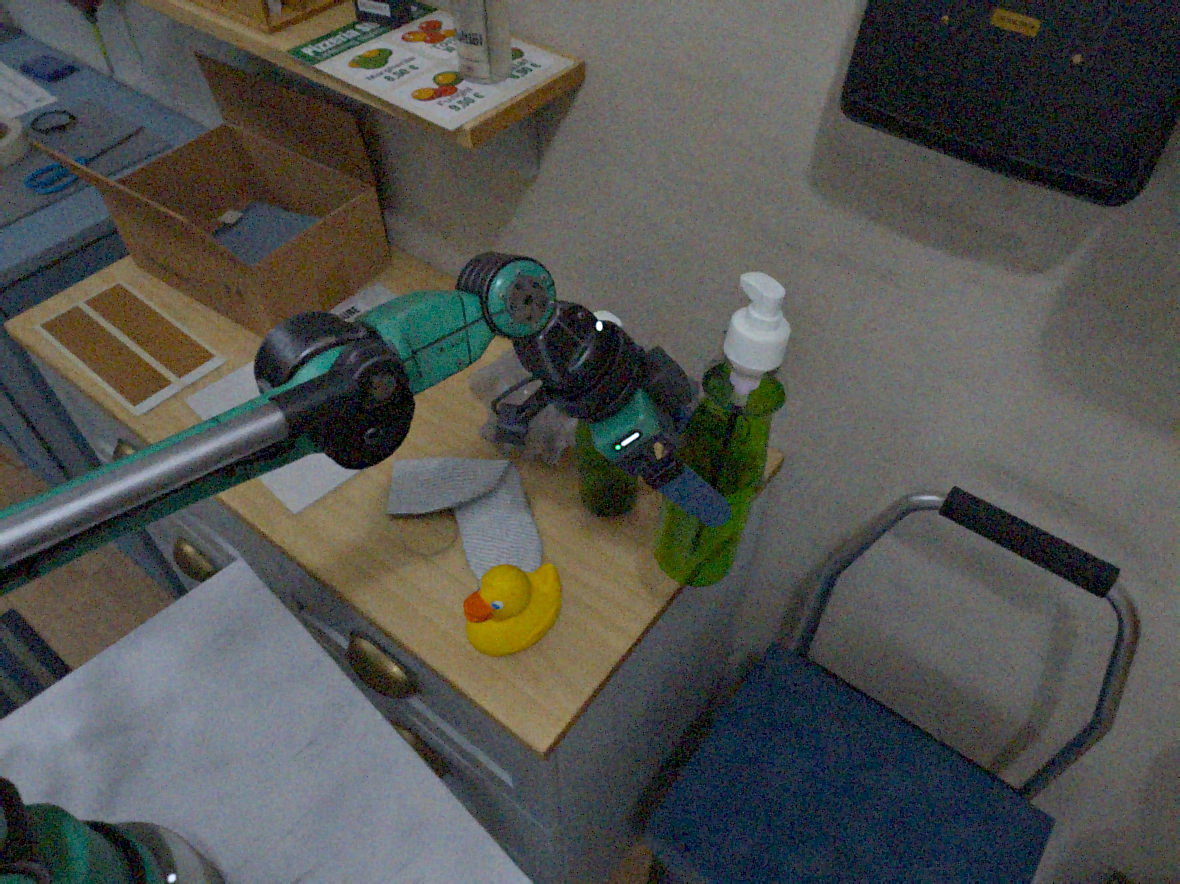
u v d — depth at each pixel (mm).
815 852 794
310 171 1067
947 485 783
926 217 637
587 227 876
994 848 796
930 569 865
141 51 1245
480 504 841
